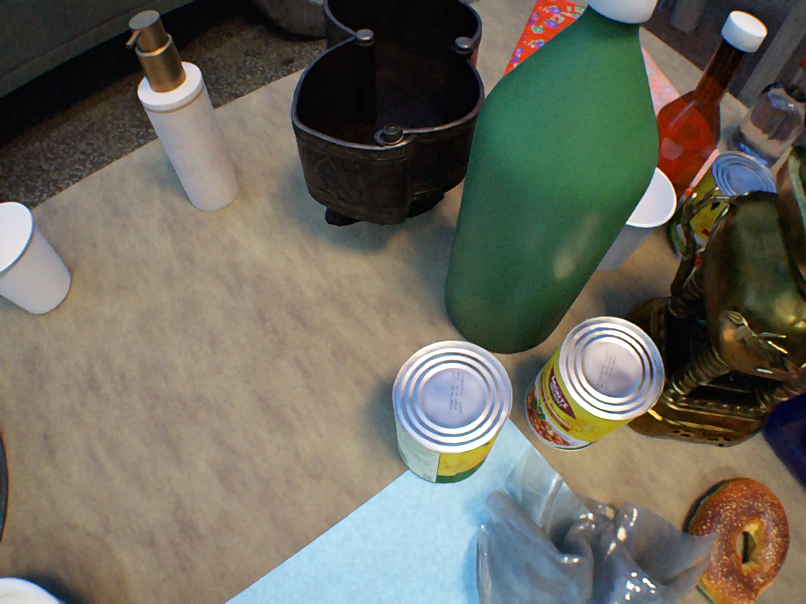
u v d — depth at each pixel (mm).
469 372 330
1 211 404
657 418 384
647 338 345
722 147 571
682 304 378
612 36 208
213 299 463
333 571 361
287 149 546
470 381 327
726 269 281
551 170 249
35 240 398
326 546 369
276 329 451
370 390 428
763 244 266
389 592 355
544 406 372
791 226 233
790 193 235
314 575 359
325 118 433
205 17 2330
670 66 639
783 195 242
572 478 398
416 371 331
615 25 203
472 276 366
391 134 328
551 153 245
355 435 411
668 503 388
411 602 352
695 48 2331
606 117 230
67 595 342
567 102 231
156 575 355
